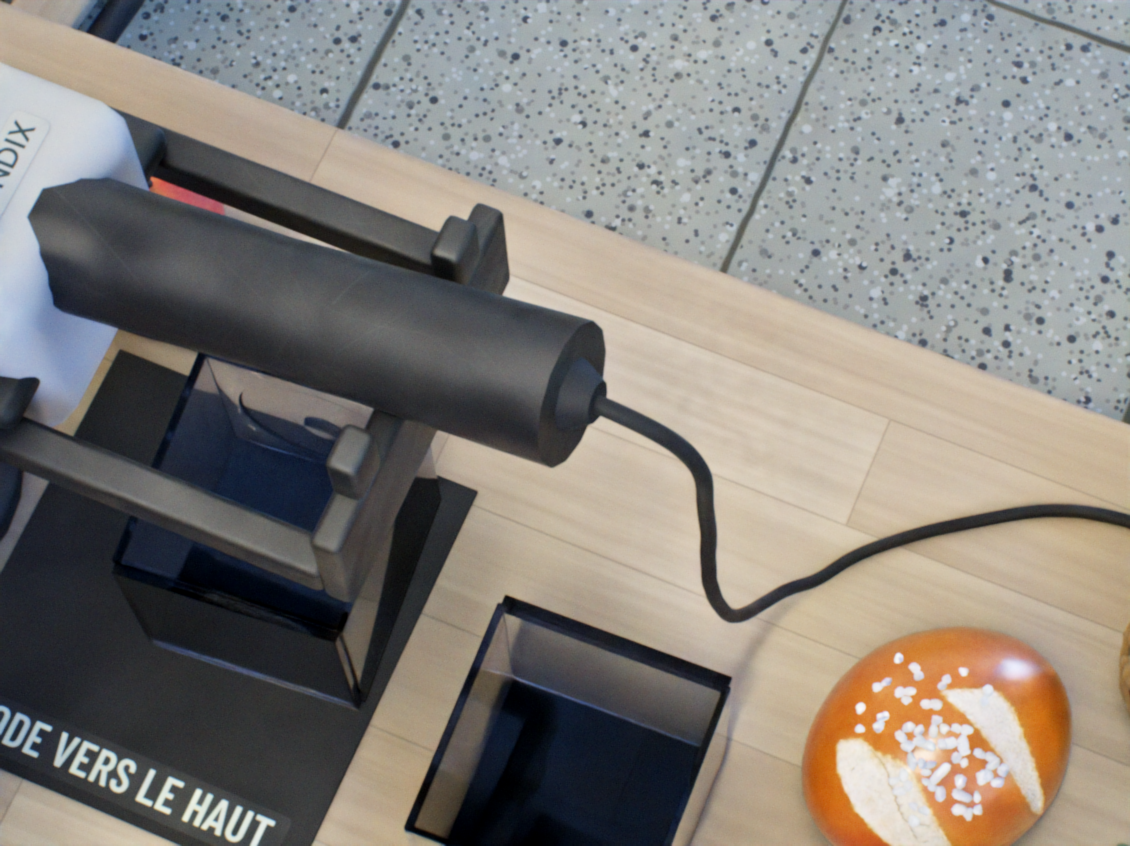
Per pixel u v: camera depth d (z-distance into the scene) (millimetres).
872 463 959
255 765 923
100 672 937
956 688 874
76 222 646
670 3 2083
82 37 1030
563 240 994
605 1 2085
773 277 1996
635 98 2053
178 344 650
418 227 692
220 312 633
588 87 2058
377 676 933
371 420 645
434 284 624
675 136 2041
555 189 2027
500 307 616
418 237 691
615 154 2037
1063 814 911
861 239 2006
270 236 641
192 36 2083
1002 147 2030
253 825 915
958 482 955
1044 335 1974
